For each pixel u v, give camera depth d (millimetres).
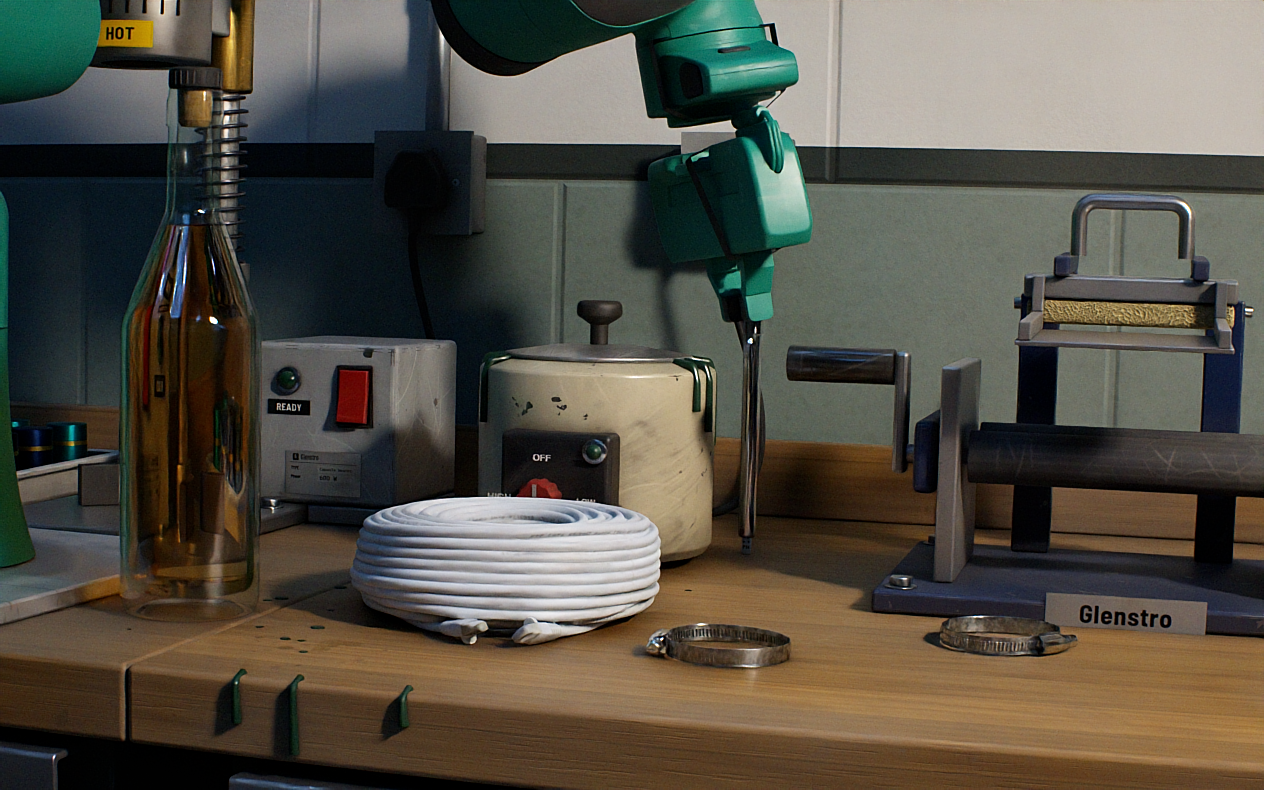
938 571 1139
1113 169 1472
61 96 1717
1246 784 781
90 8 1174
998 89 1492
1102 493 1453
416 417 1434
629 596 1041
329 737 893
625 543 1035
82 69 1190
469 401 1630
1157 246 1467
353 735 890
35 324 1741
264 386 1423
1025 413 1263
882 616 1104
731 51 1238
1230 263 1453
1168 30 1453
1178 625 1065
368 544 1046
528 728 866
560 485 1202
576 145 1588
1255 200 1444
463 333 1627
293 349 1414
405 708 880
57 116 1720
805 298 1546
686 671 945
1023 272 1497
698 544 1255
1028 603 1089
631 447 1213
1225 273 1455
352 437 1406
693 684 916
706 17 1255
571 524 1042
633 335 1587
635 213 1579
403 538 1021
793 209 1214
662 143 1568
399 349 1397
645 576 1053
